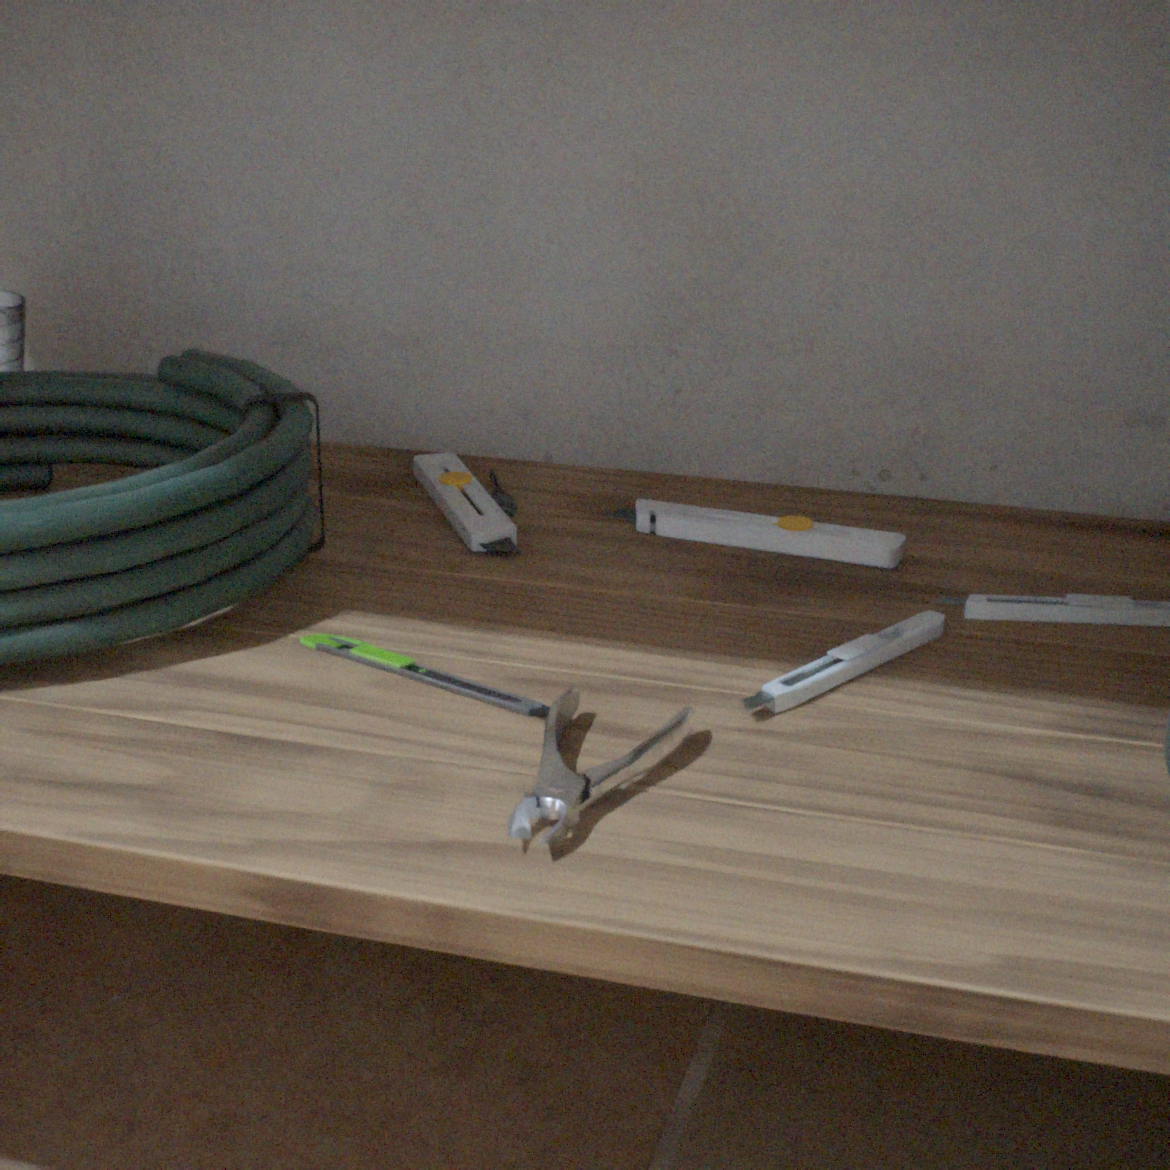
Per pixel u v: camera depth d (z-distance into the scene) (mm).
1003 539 973
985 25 963
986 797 691
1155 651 827
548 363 1105
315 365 1152
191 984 953
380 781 700
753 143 1021
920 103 987
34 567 765
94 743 730
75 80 1130
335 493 1042
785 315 1051
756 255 1044
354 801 685
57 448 1027
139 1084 872
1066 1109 857
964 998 571
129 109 1127
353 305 1129
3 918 1013
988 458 1046
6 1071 880
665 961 599
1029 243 996
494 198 1078
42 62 1133
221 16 1087
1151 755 726
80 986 950
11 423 1017
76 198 1160
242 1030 915
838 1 981
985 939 595
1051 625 857
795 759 721
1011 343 1019
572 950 608
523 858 645
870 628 852
